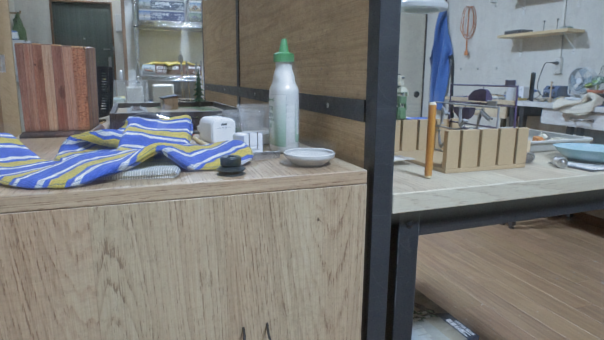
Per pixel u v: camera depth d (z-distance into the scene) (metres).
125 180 0.418
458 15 3.580
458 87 3.639
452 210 0.555
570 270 1.954
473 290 1.768
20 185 0.379
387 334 0.566
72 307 0.396
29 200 0.367
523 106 2.369
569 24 2.637
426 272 1.935
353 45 0.511
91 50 0.759
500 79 3.197
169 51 3.213
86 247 0.390
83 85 0.712
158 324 0.427
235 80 1.189
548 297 1.708
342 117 0.545
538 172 0.615
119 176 0.419
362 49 0.491
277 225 0.452
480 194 0.540
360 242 0.491
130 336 0.420
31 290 0.381
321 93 0.613
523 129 0.636
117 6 6.805
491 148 0.621
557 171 0.623
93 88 0.769
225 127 0.639
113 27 6.842
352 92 0.521
